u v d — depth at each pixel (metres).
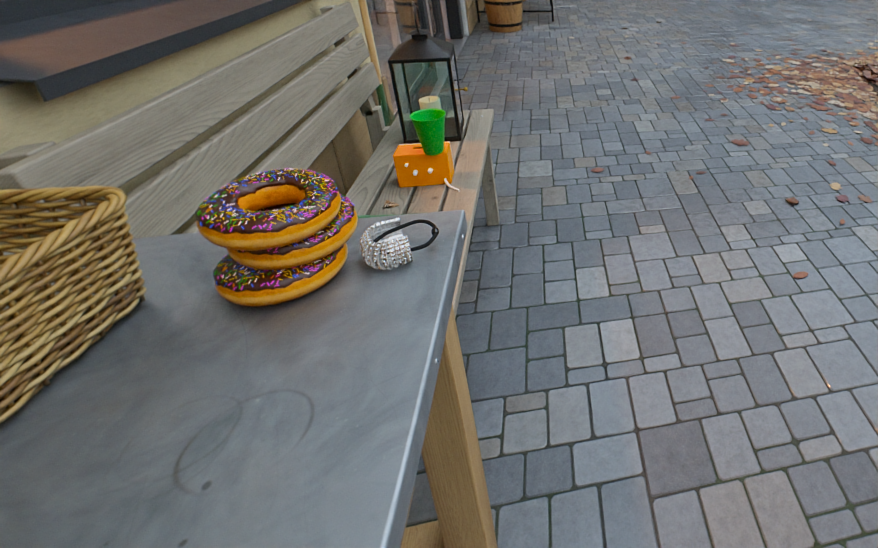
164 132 0.795
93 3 0.958
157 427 0.357
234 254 0.446
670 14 5.919
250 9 1.124
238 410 0.369
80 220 0.392
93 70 0.740
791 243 1.931
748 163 2.523
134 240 0.541
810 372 1.384
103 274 0.415
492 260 1.765
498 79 3.545
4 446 0.344
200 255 0.522
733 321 1.548
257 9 1.151
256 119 1.020
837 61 4.322
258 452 0.342
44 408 0.369
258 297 0.446
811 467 1.144
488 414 1.232
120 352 0.413
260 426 0.358
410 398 0.382
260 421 0.362
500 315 1.532
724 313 1.578
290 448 0.345
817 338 1.499
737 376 1.364
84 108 0.770
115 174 0.705
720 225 2.023
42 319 0.372
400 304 0.470
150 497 0.317
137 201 0.728
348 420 0.364
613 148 2.619
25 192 0.426
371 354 0.417
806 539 1.013
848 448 1.190
